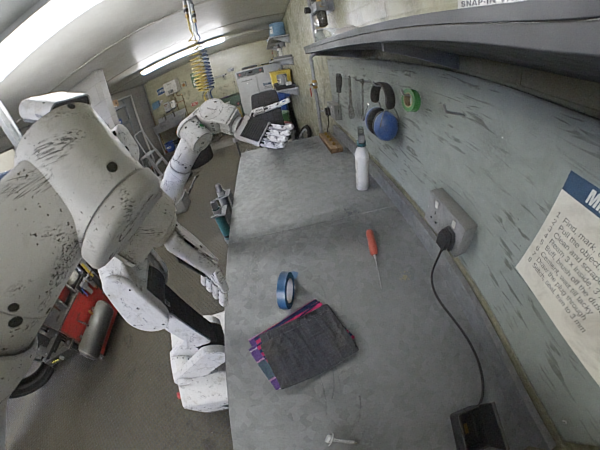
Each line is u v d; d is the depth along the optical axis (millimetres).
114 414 759
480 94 269
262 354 463
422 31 160
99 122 91
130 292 409
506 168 268
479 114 293
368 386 375
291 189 989
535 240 221
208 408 789
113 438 620
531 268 231
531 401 179
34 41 293
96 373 987
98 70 1200
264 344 479
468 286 444
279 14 1937
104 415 730
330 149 1193
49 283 62
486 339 342
